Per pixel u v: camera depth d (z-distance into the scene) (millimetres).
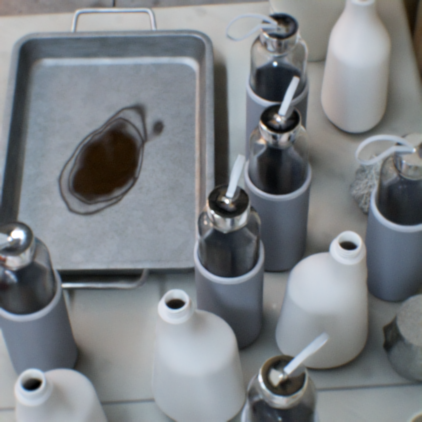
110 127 1490
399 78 1534
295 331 1231
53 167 1455
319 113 1501
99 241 1388
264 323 1322
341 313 1189
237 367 1186
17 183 1439
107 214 1411
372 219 1242
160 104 1512
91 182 1438
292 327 1231
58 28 1600
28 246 1103
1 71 1556
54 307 1174
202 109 1488
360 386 1273
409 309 1229
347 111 1442
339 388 1272
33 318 1163
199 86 1525
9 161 1427
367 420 1249
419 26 1709
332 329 1209
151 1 2676
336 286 1174
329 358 1255
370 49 1380
